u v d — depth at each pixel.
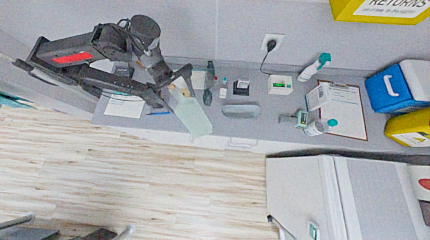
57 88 0.937
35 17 0.598
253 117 0.640
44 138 1.566
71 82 0.430
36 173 1.446
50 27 0.641
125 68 0.751
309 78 0.708
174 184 1.399
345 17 0.368
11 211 1.336
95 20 0.584
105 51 0.312
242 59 0.720
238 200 1.347
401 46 0.565
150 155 1.494
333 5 0.387
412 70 0.554
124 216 1.314
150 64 0.275
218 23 0.545
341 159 0.664
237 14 0.505
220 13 0.508
